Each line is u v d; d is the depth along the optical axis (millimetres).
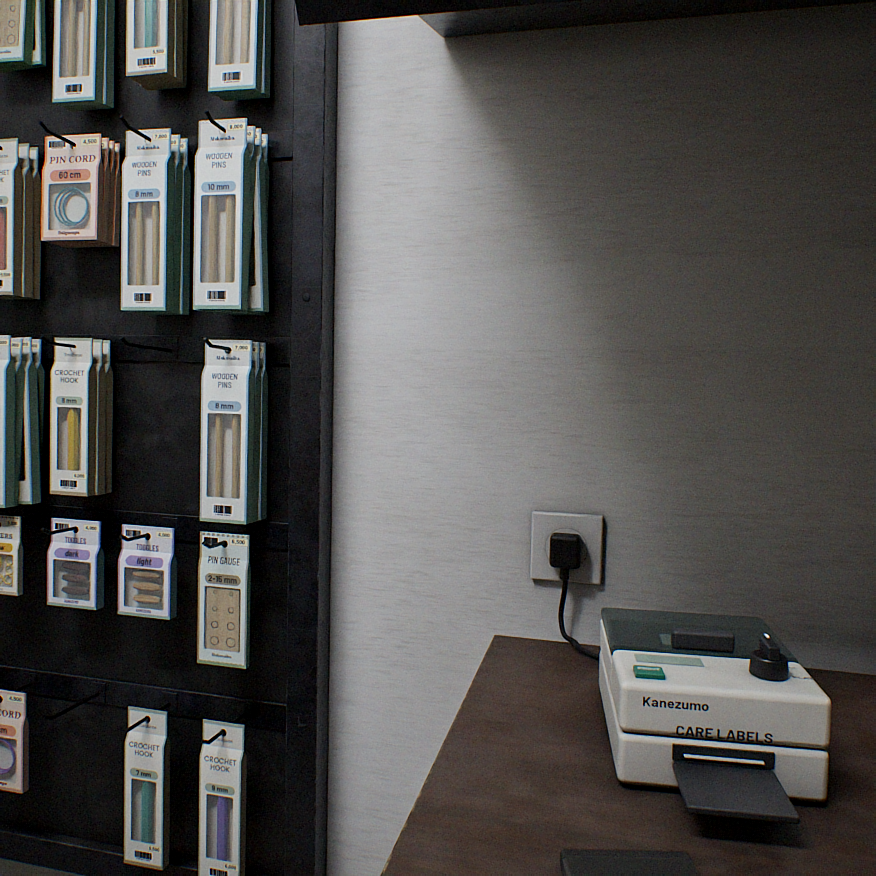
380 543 1038
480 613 1009
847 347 889
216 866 1006
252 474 990
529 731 707
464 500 1007
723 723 597
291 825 1039
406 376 1018
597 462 963
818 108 884
